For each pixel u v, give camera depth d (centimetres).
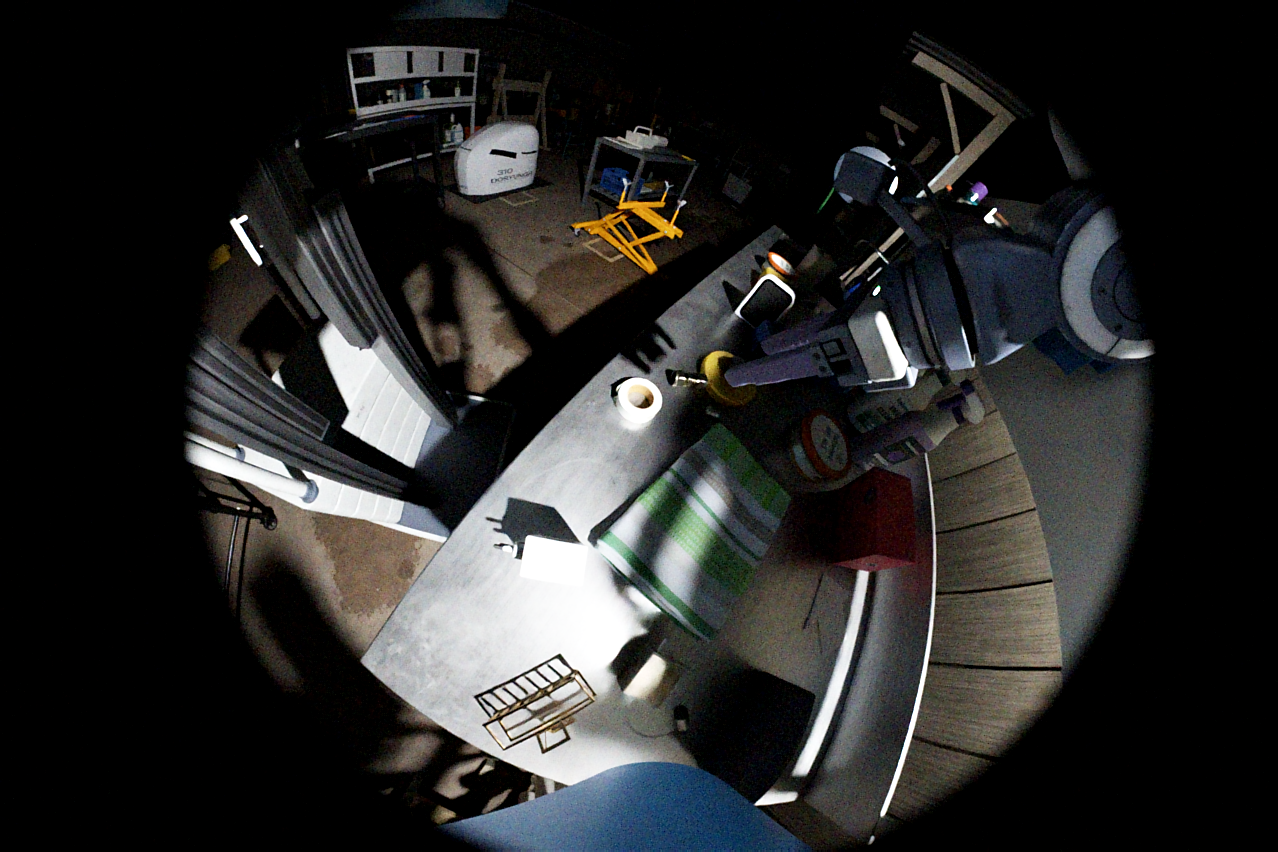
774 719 14.4
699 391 38.4
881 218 118.5
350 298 23.3
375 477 35.9
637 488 28.1
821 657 24.7
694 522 27.1
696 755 14.2
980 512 31.4
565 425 28.1
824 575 31.4
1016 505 24.3
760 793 7.8
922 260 7.7
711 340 45.3
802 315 69.2
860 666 24.5
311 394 29.4
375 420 43.9
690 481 29.2
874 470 32.4
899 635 23.3
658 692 15.8
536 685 14.5
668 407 34.9
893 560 24.5
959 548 31.8
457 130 167.3
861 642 27.8
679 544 25.2
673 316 44.4
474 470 73.9
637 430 31.5
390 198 110.5
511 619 17.0
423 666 10.9
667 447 32.0
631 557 21.9
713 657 21.4
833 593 30.4
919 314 8.5
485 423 82.4
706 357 40.2
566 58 414.1
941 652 21.5
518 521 21.6
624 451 29.6
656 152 196.1
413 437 62.9
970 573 26.5
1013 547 21.1
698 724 16.5
